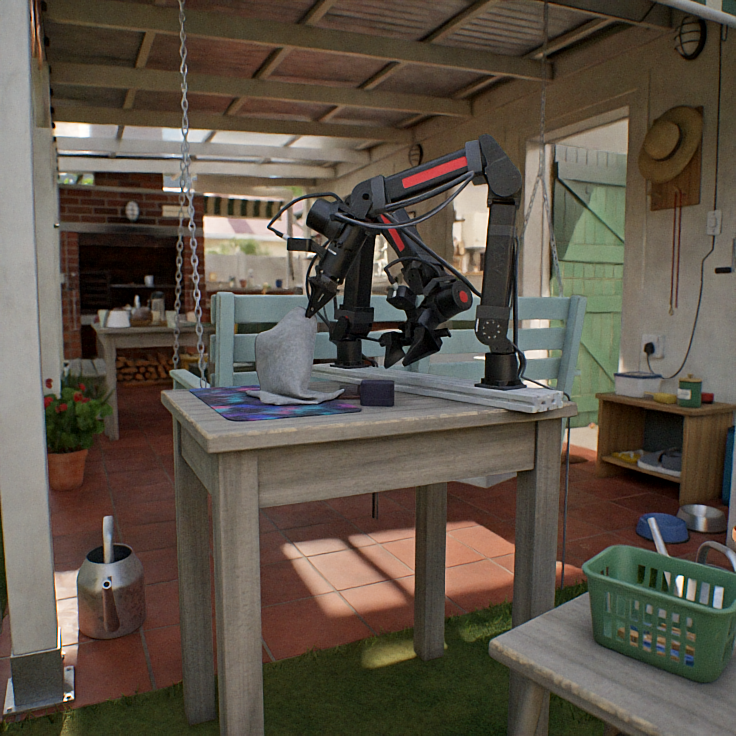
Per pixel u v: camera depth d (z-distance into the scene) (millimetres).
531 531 1204
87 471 3398
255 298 1628
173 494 3007
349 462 1019
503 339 1122
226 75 3992
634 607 975
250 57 3731
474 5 3100
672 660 791
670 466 2913
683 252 3156
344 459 1014
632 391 3148
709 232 3009
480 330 1138
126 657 1614
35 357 1350
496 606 1906
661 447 3319
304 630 1763
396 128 5384
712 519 2495
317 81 4236
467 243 8879
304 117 5091
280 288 7794
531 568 1207
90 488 3089
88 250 6817
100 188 6270
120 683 1501
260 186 7399
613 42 3440
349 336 1492
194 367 4633
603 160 4463
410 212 5626
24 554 1375
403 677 1540
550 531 1213
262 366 1228
